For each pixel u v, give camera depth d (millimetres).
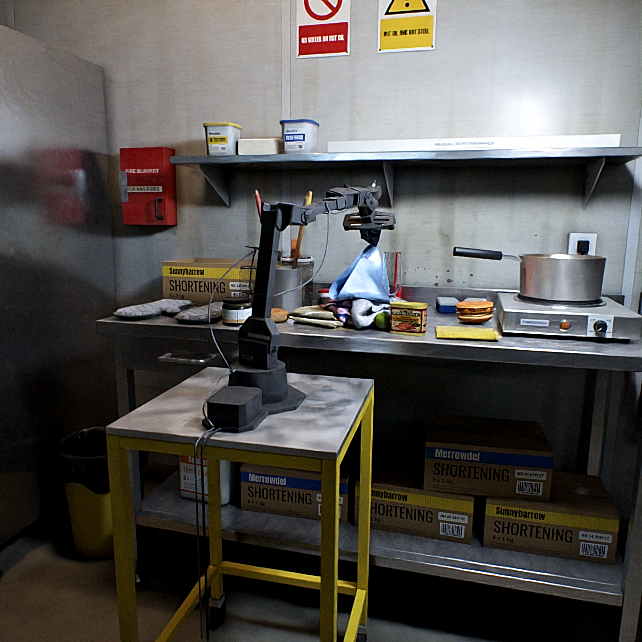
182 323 1605
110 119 2223
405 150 1688
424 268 2001
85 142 2086
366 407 1308
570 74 1773
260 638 1581
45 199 1906
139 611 1685
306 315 1609
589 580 1468
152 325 1590
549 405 1970
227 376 1424
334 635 1037
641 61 1716
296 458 986
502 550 1601
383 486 1672
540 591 1465
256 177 2106
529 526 1572
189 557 1959
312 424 1094
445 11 1836
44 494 1980
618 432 1924
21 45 1766
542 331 1438
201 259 2147
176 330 1573
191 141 2149
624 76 1735
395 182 1975
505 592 1790
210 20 2047
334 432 1054
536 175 1851
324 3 1929
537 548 1579
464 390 2040
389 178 1874
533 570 1509
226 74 2067
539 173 1847
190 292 1914
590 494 1618
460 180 1916
